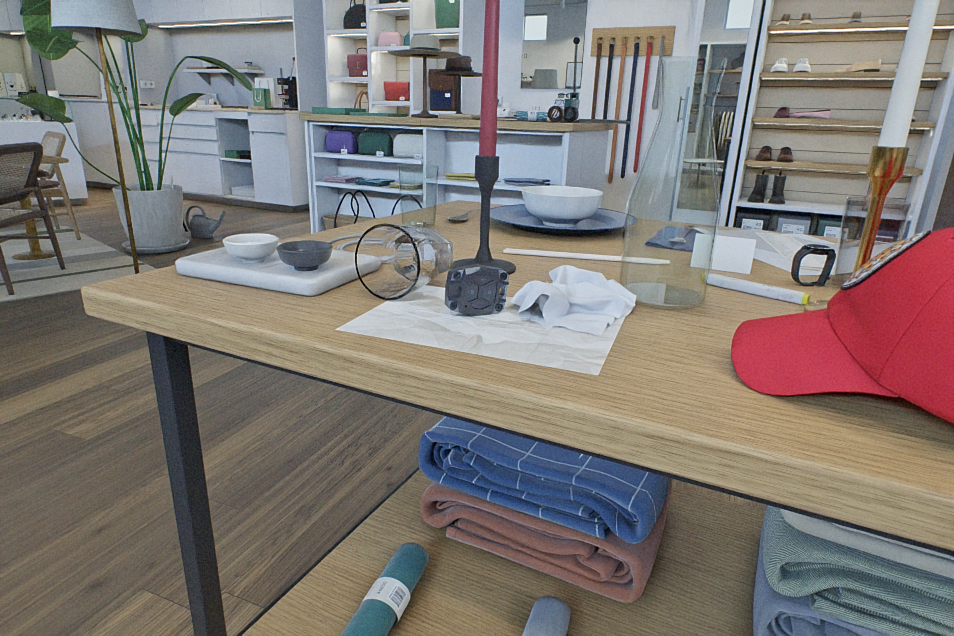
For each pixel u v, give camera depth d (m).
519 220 1.094
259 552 1.336
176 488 0.738
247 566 1.295
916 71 0.535
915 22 0.527
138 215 3.857
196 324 0.569
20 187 3.233
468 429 1.044
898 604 0.742
